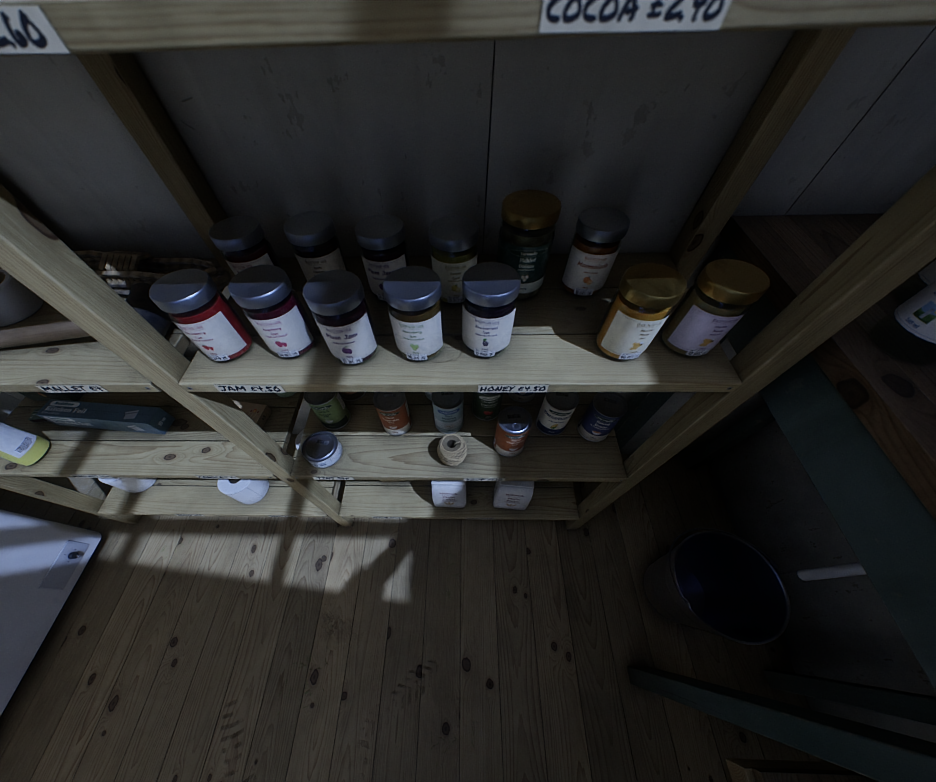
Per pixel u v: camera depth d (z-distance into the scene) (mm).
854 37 371
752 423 980
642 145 459
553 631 1001
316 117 440
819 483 402
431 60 392
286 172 495
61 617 1055
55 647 1013
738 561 921
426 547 1140
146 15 173
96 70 375
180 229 572
